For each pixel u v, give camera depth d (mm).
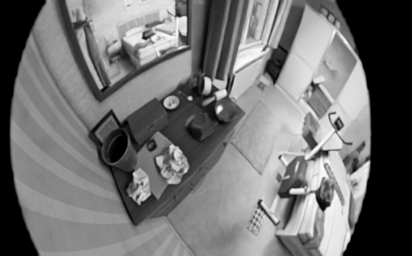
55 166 145
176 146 628
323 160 859
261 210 1155
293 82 1968
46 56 127
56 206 100
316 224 484
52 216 75
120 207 429
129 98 617
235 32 582
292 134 1750
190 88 855
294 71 1814
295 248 675
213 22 565
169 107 749
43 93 133
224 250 980
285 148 1603
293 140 1683
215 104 720
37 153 86
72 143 274
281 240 921
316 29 805
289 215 1072
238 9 463
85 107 414
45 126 135
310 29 938
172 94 821
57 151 172
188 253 888
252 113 1928
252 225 1090
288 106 2142
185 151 615
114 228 287
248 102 2075
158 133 662
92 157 404
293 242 694
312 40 1030
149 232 543
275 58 2261
